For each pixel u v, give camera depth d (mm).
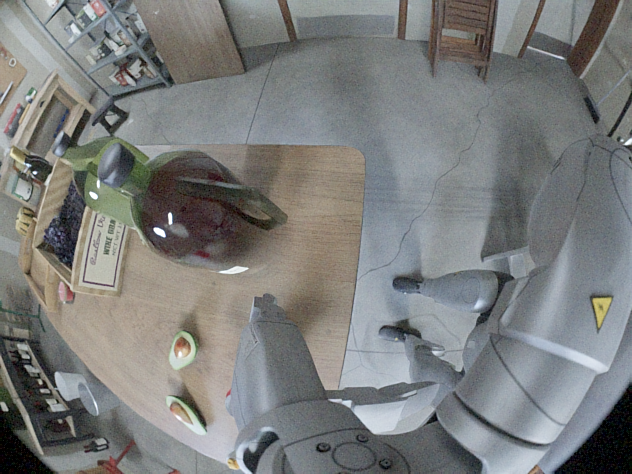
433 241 1017
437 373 335
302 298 378
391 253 1043
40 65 1598
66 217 525
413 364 453
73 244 467
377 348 864
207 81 1870
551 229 67
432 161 1183
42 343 1071
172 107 1839
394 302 943
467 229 994
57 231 420
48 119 1926
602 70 776
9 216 1323
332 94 1508
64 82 1774
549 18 996
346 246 402
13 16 856
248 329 128
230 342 361
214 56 1670
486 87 1300
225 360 346
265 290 395
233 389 109
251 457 53
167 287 429
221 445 250
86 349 377
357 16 1542
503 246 902
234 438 260
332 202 441
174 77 1890
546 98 1149
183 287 424
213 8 1323
